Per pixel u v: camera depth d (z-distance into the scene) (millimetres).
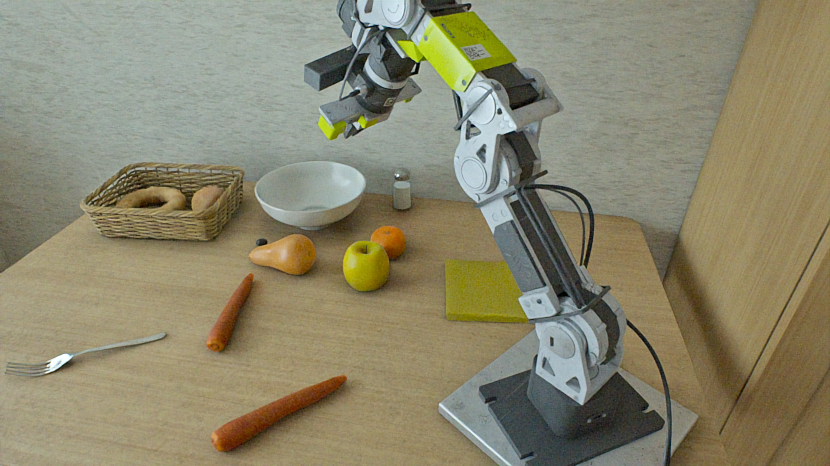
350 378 680
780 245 685
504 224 546
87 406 640
